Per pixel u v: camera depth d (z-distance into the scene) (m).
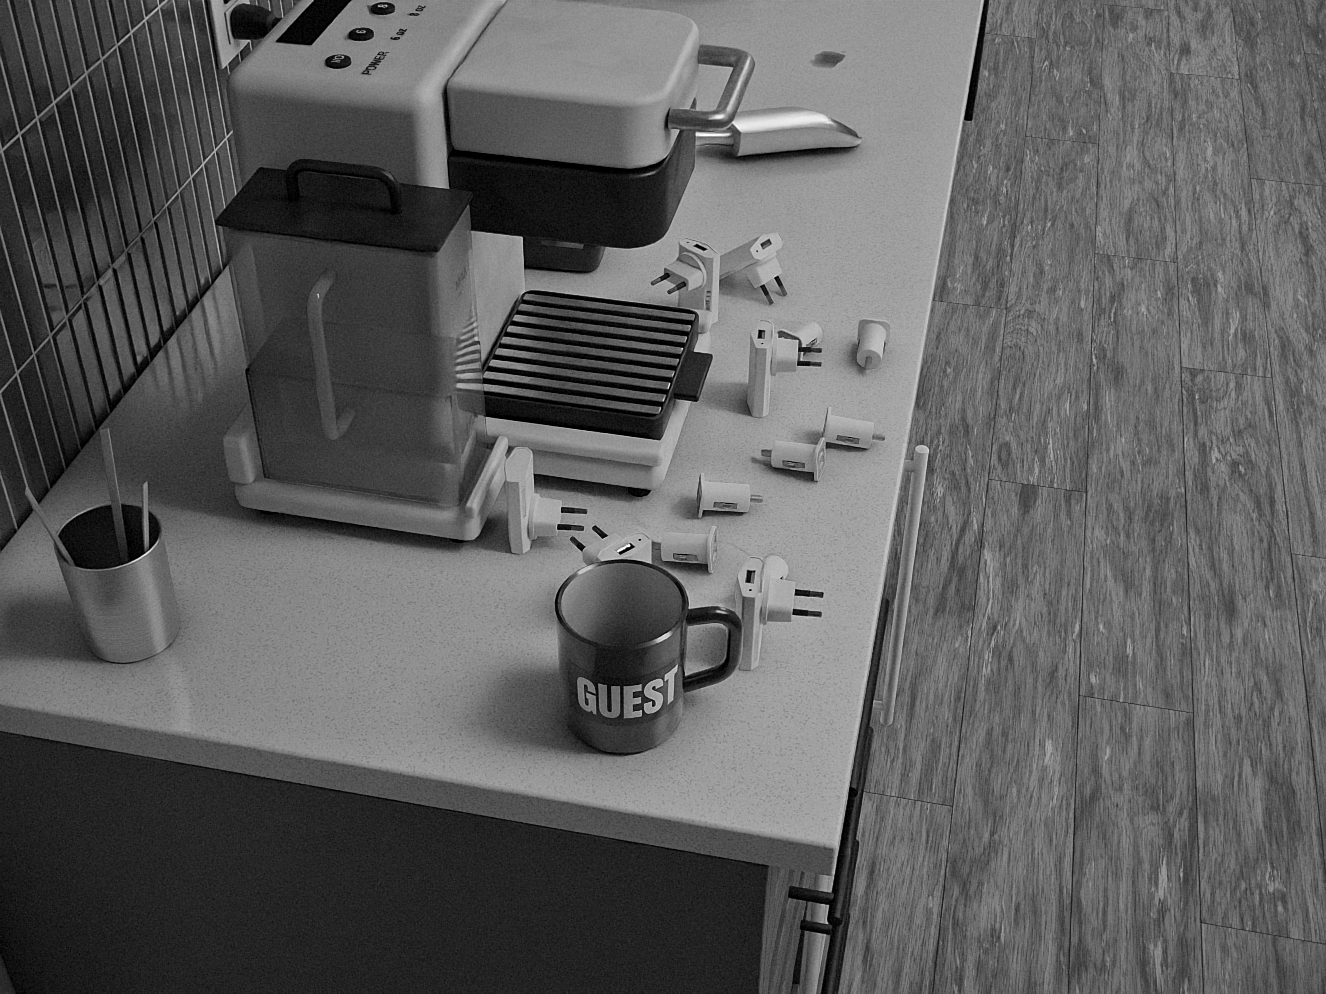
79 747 1.111
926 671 2.413
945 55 1.867
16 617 1.161
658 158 1.125
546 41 1.157
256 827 1.124
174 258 1.421
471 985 1.186
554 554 1.216
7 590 1.181
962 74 1.830
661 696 1.044
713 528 1.198
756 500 1.249
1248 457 2.805
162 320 1.416
